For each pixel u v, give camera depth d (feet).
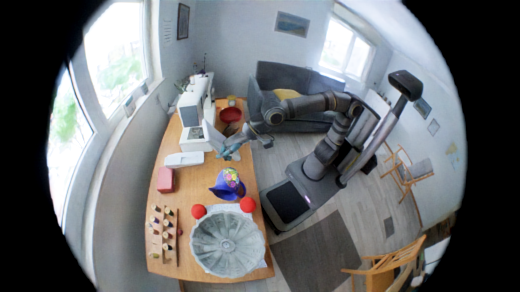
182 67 4.184
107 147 1.154
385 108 6.511
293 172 2.367
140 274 0.956
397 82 0.725
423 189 3.899
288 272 2.952
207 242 1.424
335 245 3.523
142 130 2.184
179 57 3.578
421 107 3.716
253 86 5.544
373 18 2.241
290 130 6.344
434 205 2.434
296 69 5.983
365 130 1.731
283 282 2.713
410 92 0.579
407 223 3.668
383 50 4.665
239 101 3.530
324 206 4.514
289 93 5.777
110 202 0.997
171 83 3.489
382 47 4.477
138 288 0.670
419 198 4.158
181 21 2.418
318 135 6.995
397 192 5.160
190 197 1.818
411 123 5.107
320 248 3.484
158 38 1.751
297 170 2.381
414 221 3.635
